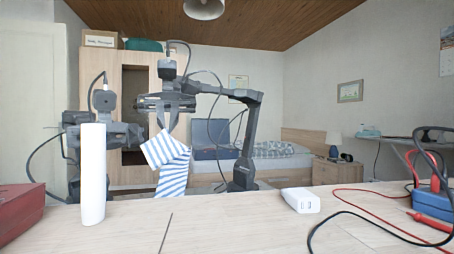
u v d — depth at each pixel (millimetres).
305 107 3189
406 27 1833
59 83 1907
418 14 1749
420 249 249
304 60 3220
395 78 1908
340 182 2142
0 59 1842
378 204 376
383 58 2017
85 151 287
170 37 3209
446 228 282
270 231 280
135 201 378
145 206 357
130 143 394
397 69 1894
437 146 1321
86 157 287
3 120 1852
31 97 1878
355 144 2305
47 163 1905
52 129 1894
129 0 2211
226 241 257
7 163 1862
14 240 261
